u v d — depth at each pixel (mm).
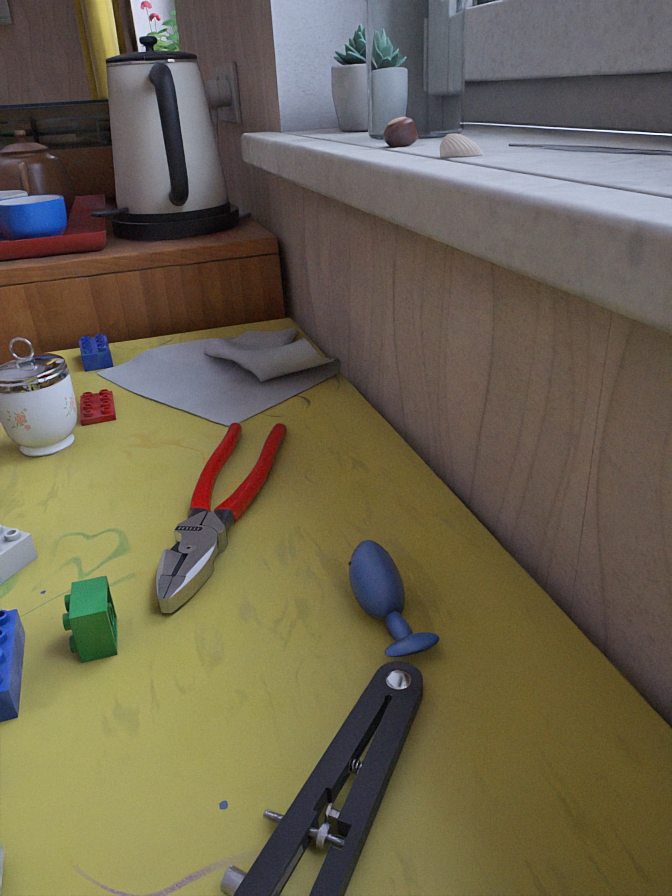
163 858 276
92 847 282
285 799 297
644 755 307
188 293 900
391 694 332
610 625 379
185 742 325
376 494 513
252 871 260
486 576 422
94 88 2651
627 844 272
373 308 650
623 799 289
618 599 367
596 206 267
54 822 293
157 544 471
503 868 266
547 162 407
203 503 486
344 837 280
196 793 301
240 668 365
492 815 285
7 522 505
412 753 314
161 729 333
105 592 378
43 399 569
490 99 755
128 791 304
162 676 363
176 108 821
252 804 295
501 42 679
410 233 537
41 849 282
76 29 3347
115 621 399
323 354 788
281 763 313
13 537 448
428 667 359
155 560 454
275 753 318
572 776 299
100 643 373
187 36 1423
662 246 232
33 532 492
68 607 379
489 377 458
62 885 269
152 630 395
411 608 400
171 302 898
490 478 484
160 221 921
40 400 568
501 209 323
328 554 450
